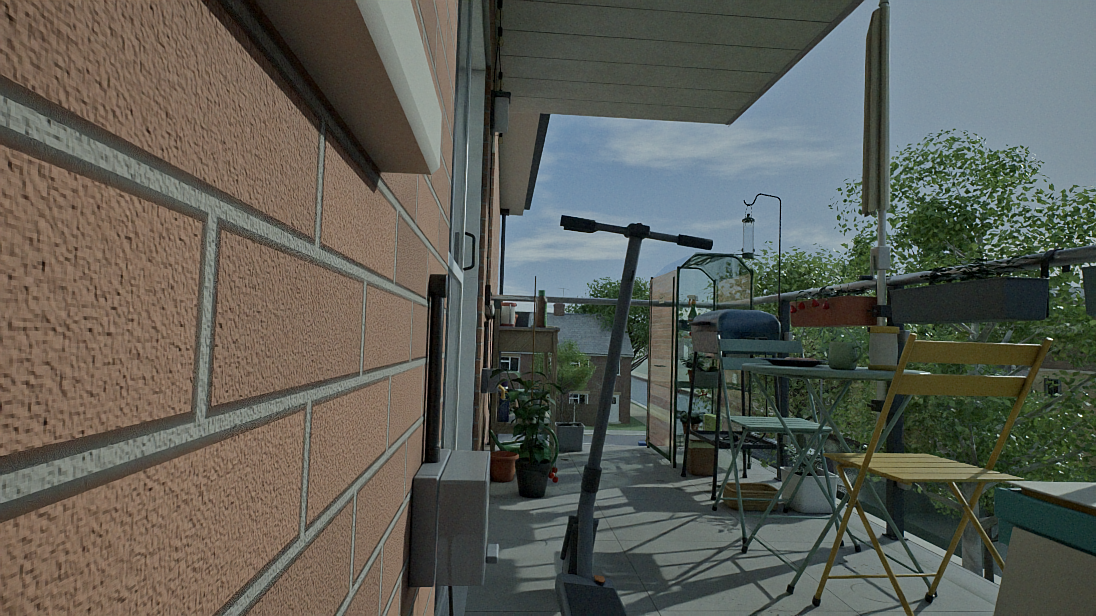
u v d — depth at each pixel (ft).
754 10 10.003
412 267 2.101
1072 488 4.361
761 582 6.471
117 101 0.497
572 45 11.368
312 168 0.992
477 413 9.217
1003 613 4.270
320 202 1.041
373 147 1.329
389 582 1.867
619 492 10.094
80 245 0.459
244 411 0.762
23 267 0.406
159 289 0.565
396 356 1.844
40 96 0.416
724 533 8.096
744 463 11.517
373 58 0.899
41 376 0.425
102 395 0.490
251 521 0.797
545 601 5.829
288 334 0.908
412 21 1.053
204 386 0.657
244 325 0.753
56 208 0.434
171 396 0.592
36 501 0.425
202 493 0.662
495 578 6.344
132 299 0.525
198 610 0.663
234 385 0.731
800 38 10.866
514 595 5.942
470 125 9.278
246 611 0.792
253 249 0.771
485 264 10.020
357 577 1.427
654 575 6.563
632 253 5.398
